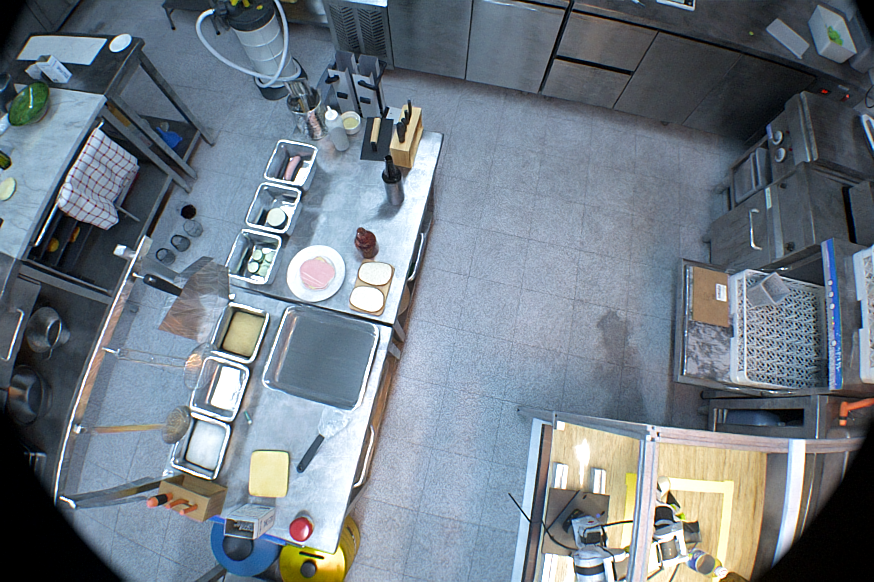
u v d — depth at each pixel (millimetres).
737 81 2106
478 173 2566
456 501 1903
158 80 2008
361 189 1544
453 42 2376
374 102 2261
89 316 1956
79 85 1697
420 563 1795
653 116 2539
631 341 2196
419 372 2126
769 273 1787
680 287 1820
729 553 1205
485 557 1808
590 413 2059
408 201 1528
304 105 1463
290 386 1276
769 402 1530
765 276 1736
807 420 1301
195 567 1741
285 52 2526
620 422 894
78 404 750
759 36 1896
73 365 1860
